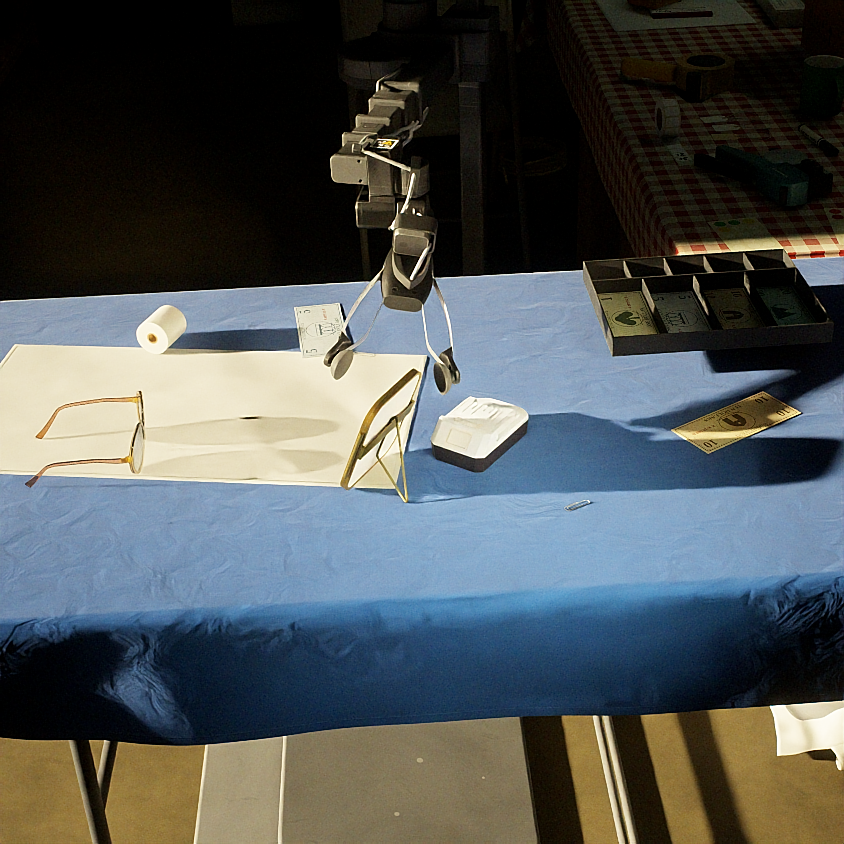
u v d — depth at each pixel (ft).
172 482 5.555
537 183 14.267
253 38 18.862
